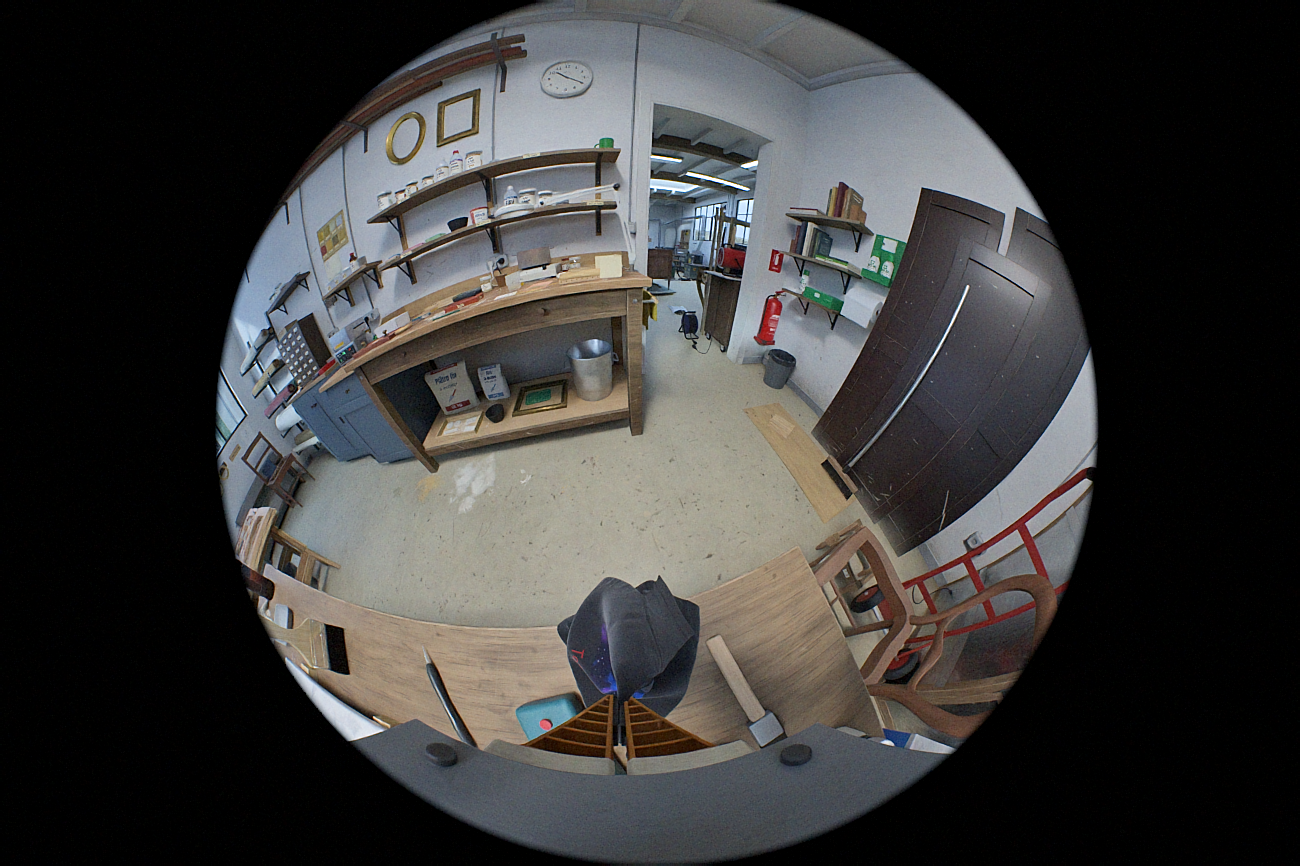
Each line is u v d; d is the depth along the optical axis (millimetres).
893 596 336
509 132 395
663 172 3052
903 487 760
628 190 896
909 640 325
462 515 907
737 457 1308
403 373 898
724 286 1877
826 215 822
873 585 611
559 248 1049
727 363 2133
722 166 2462
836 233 930
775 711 97
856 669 106
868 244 758
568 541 913
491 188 611
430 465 1009
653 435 1411
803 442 1397
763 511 1053
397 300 751
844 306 1017
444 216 594
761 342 1847
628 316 882
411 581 564
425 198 417
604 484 1149
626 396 1387
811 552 868
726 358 2211
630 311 869
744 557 885
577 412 1269
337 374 482
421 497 917
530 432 1183
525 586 730
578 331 1491
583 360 1133
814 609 181
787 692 112
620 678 69
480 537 847
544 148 554
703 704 116
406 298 784
